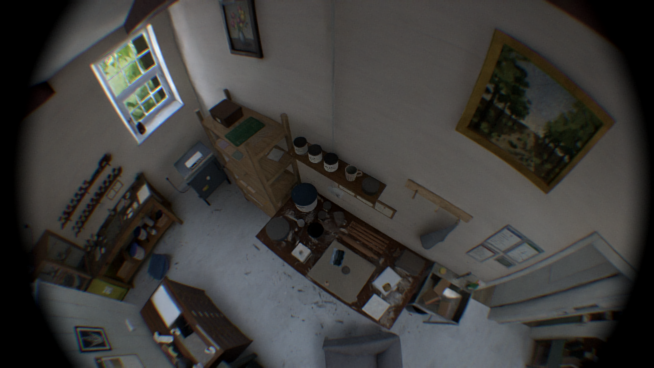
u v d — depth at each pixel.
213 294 2.194
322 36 0.843
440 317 1.395
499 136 0.646
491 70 0.493
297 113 1.422
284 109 1.480
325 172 1.438
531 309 1.164
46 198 0.725
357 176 1.385
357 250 1.825
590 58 0.181
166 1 0.344
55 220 0.862
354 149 1.336
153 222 2.505
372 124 1.091
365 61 0.830
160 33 1.457
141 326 1.067
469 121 0.696
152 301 1.309
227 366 1.105
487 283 1.357
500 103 0.558
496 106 0.579
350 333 2.005
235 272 2.399
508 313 1.519
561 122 0.387
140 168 2.176
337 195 1.879
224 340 1.403
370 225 1.960
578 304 0.600
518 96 0.483
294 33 0.908
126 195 1.975
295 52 1.011
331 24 0.748
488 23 0.391
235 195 3.058
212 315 1.724
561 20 0.190
